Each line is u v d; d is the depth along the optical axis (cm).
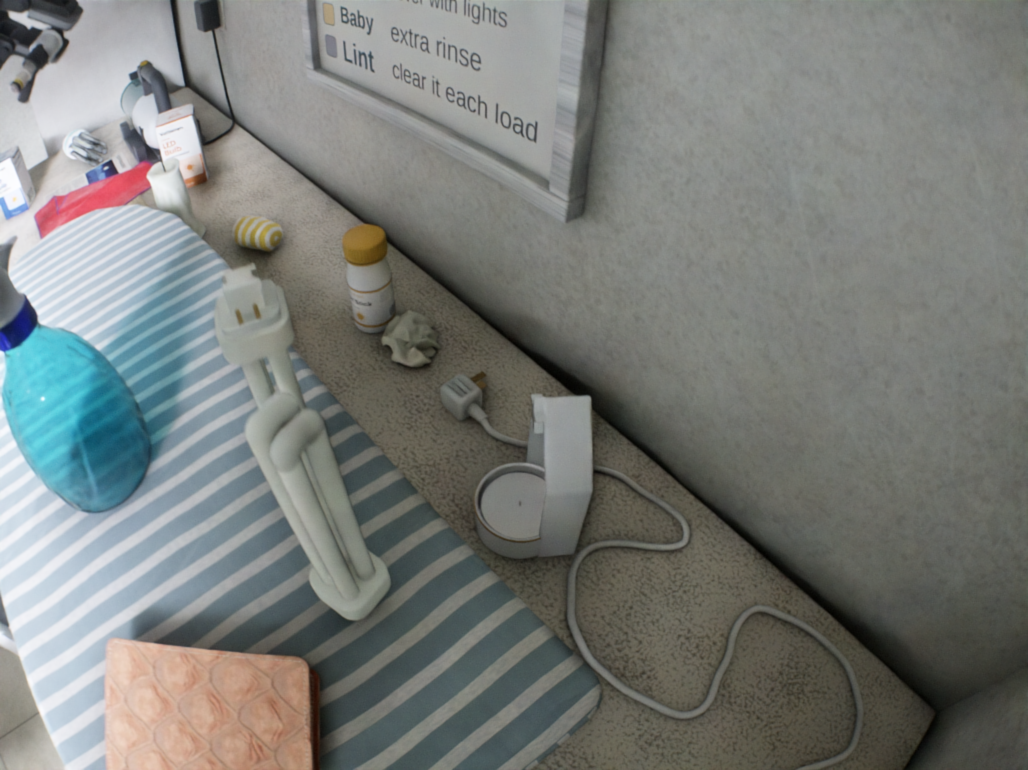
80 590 30.2
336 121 67.4
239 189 78.1
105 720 23.9
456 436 53.0
